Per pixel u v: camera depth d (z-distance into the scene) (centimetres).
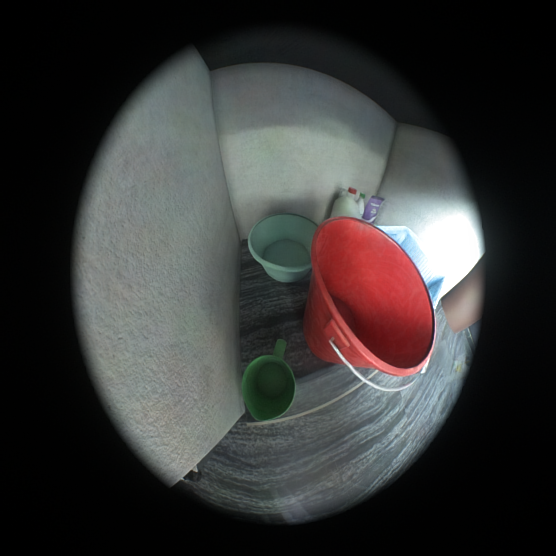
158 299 8.7
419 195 26.5
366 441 13.9
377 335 22.2
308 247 57.5
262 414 16.2
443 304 31.5
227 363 23.6
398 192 39.2
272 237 61.1
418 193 26.7
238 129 28.6
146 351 5.5
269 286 47.3
